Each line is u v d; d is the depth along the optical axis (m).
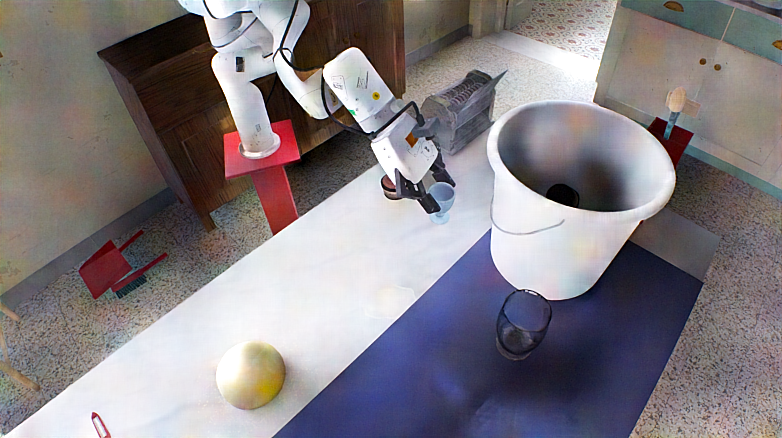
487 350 0.721
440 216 0.807
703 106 2.014
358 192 1.001
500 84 2.823
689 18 1.827
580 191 0.842
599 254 0.651
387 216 0.946
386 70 2.321
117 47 1.529
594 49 3.187
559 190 0.822
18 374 1.358
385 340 0.742
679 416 1.334
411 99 2.720
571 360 0.701
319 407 0.664
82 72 1.517
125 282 1.725
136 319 1.673
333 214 0.956
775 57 1.641
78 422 0.642
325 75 0.660
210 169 1.794
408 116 0.726
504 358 0.710
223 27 0.904
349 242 0.898
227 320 0.778
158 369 0.712
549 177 0.853
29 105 1.420
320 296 0.809
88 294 1.761
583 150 0.788
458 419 0.644
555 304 0.777
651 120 2.269
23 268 1.682
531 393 0.666
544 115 0.755
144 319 1.672
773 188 2.014
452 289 0.809
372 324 0.765
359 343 0.741
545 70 2.951
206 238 1.967
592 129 0.754
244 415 0.657
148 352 0.734
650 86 2.171
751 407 1.325
